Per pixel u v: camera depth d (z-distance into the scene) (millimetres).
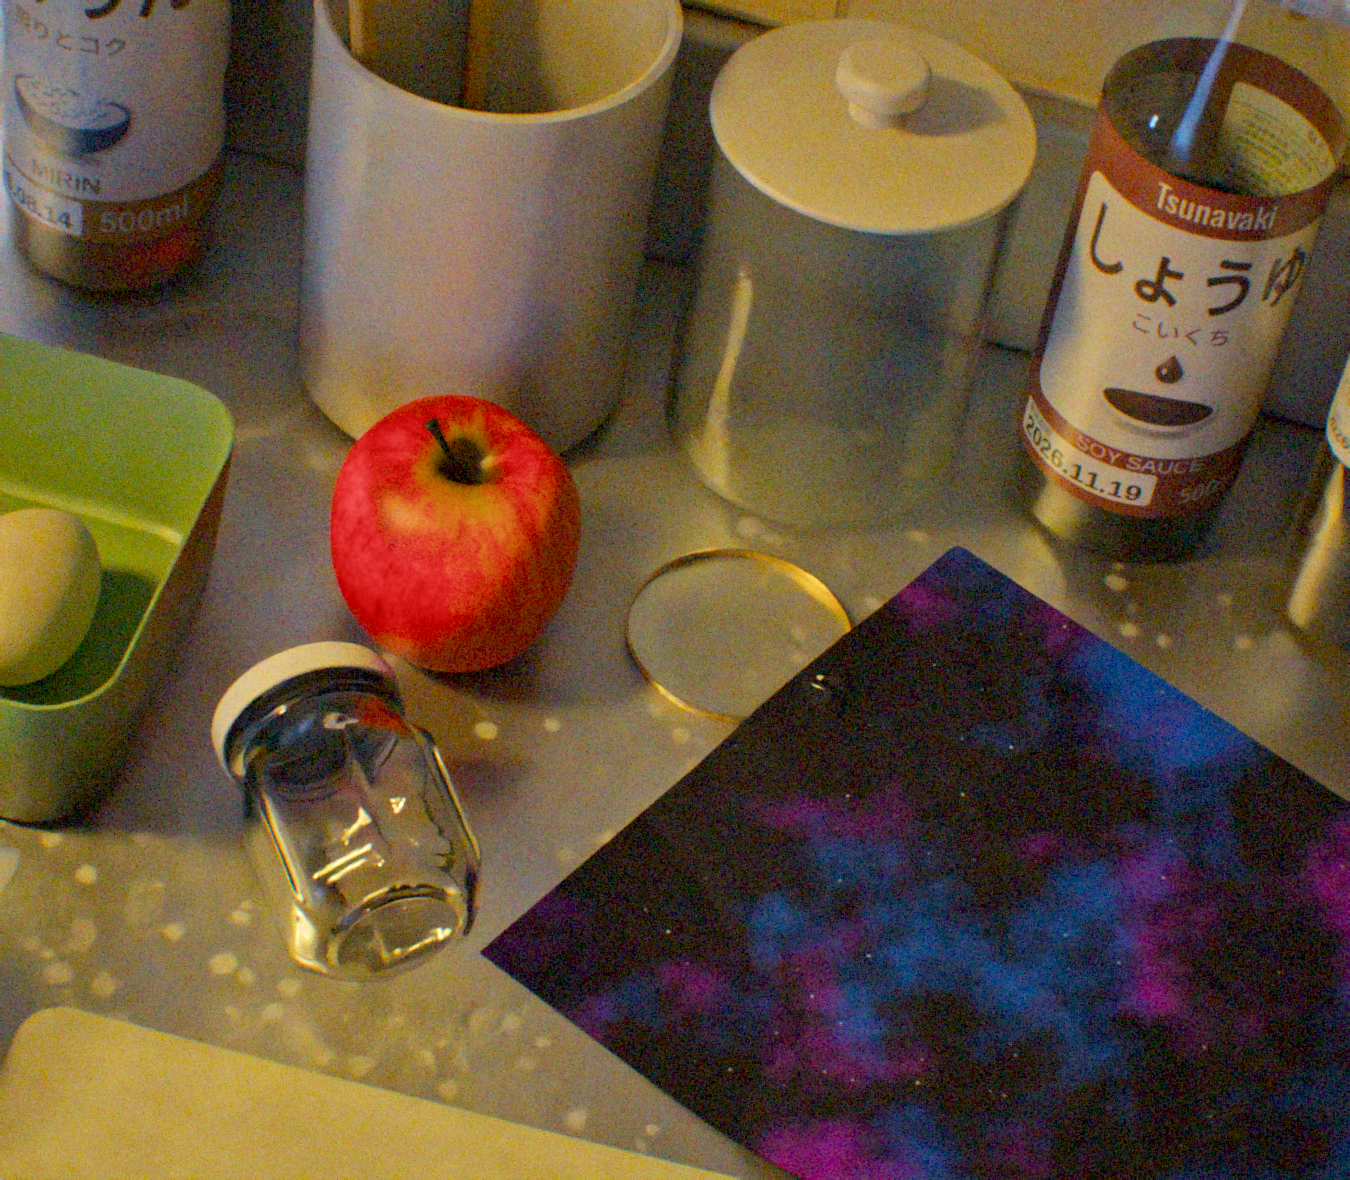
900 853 905
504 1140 812
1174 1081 863
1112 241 917
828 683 941
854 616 965
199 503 938
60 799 867
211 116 990
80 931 855
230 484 971
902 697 944
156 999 843
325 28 904
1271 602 989
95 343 1004
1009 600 976
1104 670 961
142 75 957
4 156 1004
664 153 1030
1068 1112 853
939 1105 849
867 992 871
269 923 864
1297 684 968
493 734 918
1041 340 970
